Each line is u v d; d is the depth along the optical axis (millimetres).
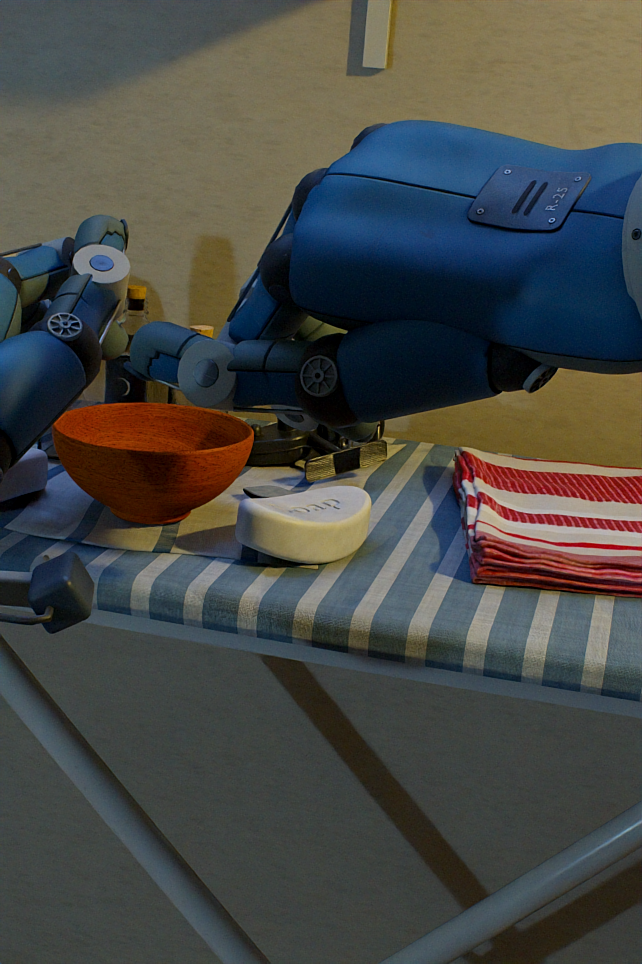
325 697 1178
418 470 974
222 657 1193
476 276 505
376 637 698
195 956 1285
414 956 975
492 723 1146
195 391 578
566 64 995
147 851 957
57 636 1229
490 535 789
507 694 703
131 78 1079
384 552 799
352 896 1224
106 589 730
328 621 704
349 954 1241
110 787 957
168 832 1254
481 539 762
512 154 537
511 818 1164
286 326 578
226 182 1082
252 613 713
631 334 486
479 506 836
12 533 780
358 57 1031
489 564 755
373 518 859
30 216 1131
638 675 670
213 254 1100
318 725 1187
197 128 1076
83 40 1080
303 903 1239
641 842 906
